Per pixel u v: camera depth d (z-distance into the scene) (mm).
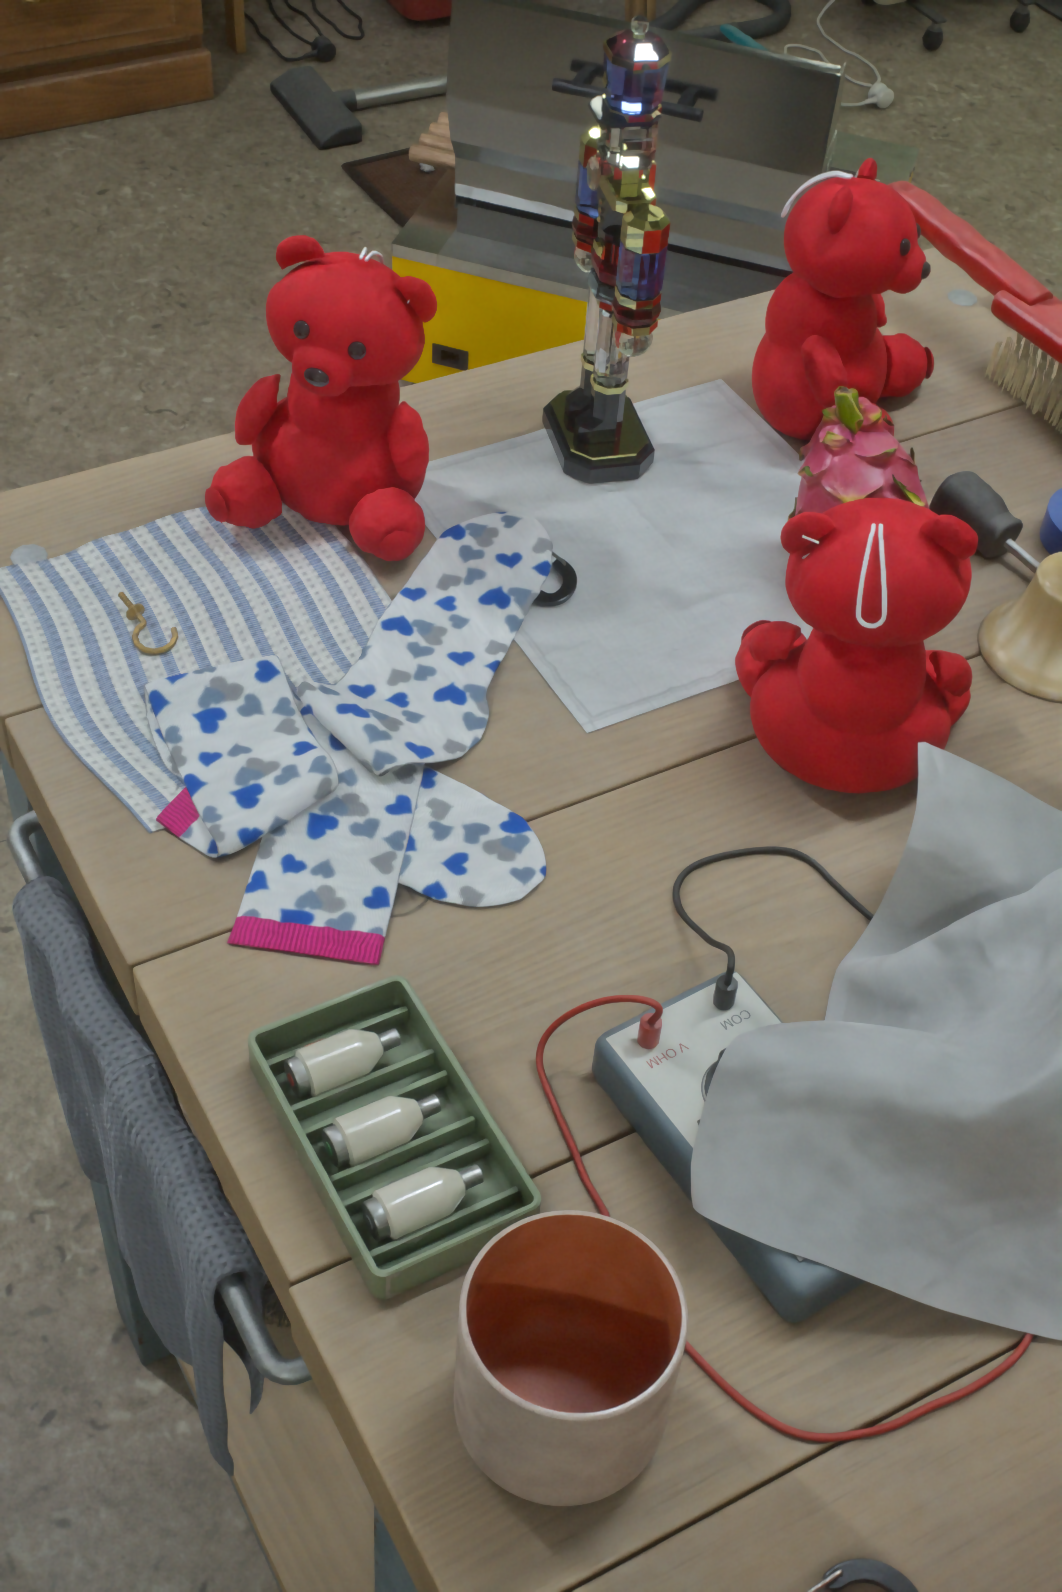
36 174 3004
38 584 1005
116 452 2521
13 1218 1726
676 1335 664
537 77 2095
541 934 863
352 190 3030
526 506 1079
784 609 1029
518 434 1127
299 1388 1422
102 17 3015
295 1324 744
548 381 1167
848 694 880
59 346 2681
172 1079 835
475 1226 754
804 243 1054
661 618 1019
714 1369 721
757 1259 731
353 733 919
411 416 1013
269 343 2718
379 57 3354
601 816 917
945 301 1259
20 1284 1681
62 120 3099
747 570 1050
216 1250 865
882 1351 731
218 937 851
